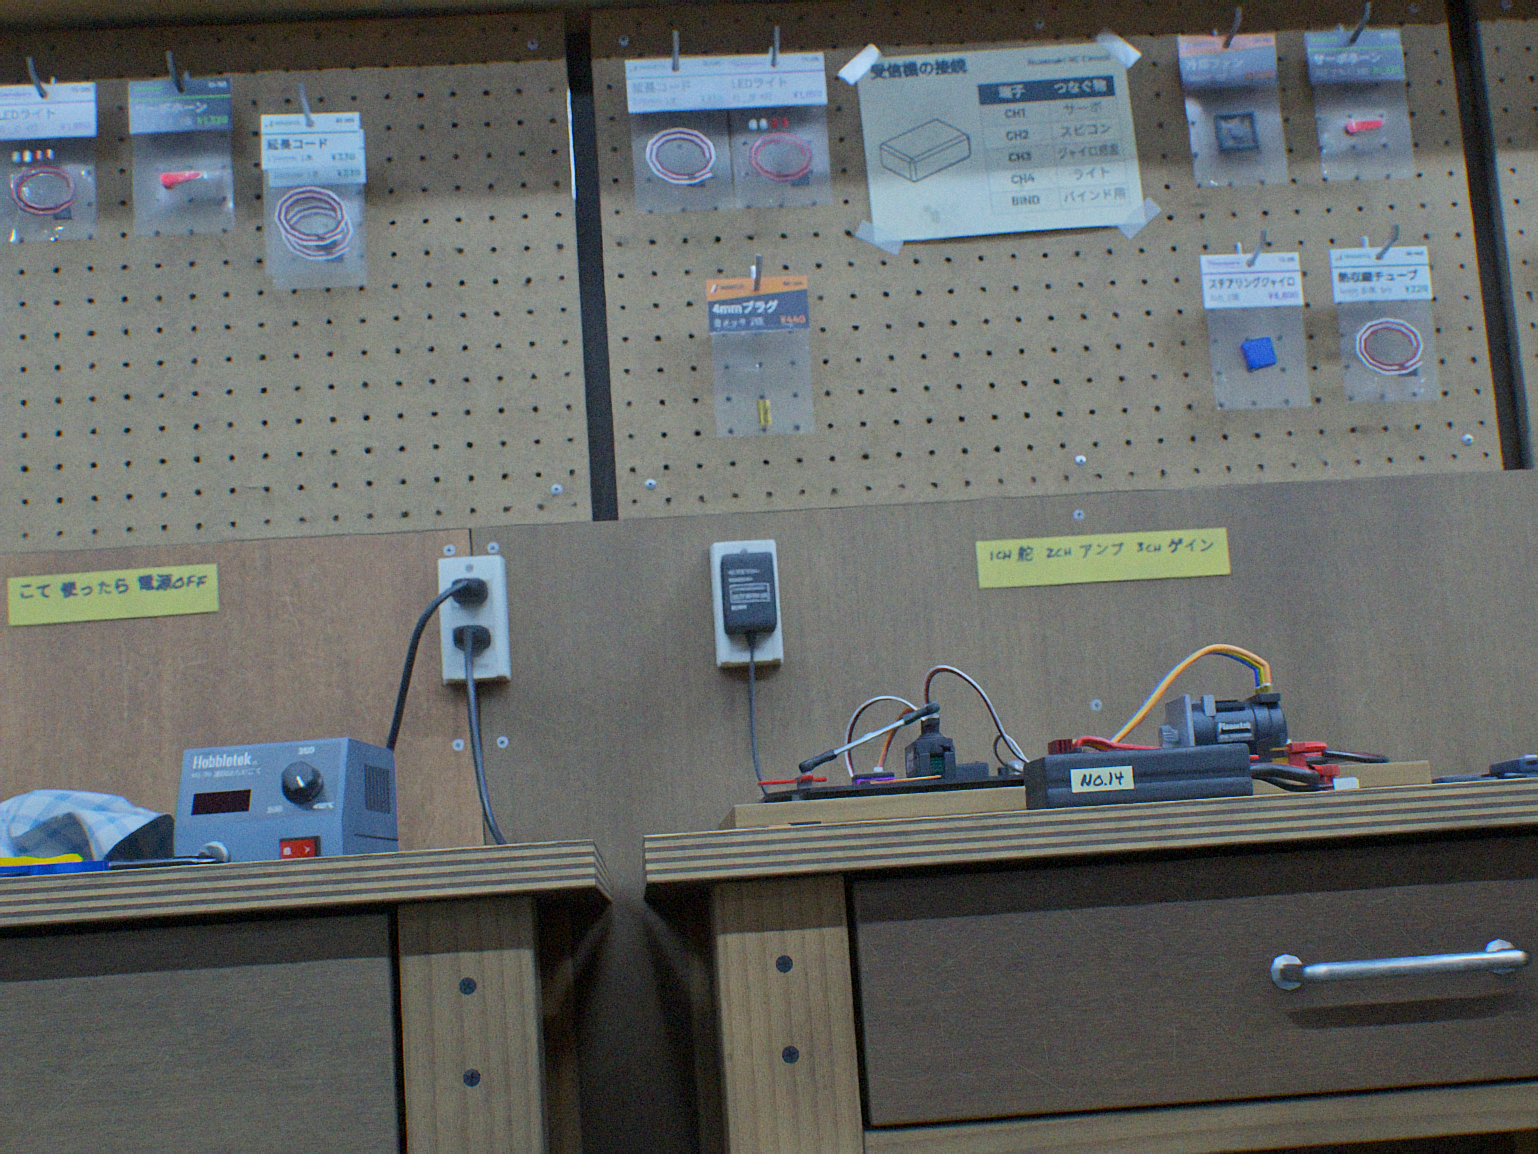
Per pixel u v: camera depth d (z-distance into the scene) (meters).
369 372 1.592
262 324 1.613
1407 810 0.954
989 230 1.633
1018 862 1.024
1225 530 1.608
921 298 1.625
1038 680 1.583
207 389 1.583
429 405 1.591
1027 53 1.661
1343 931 0.978
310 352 1.592
